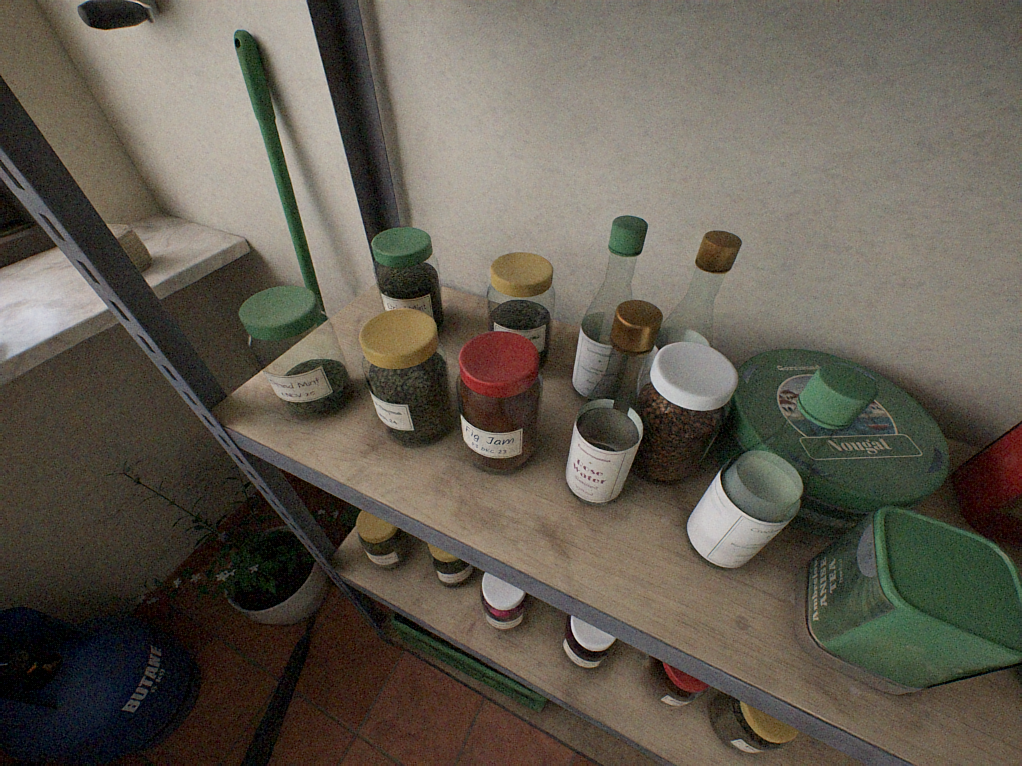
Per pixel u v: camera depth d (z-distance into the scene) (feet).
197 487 4.054
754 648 1.111
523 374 1.176
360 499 1.432
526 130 1.609
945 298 1.386
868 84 1.147
